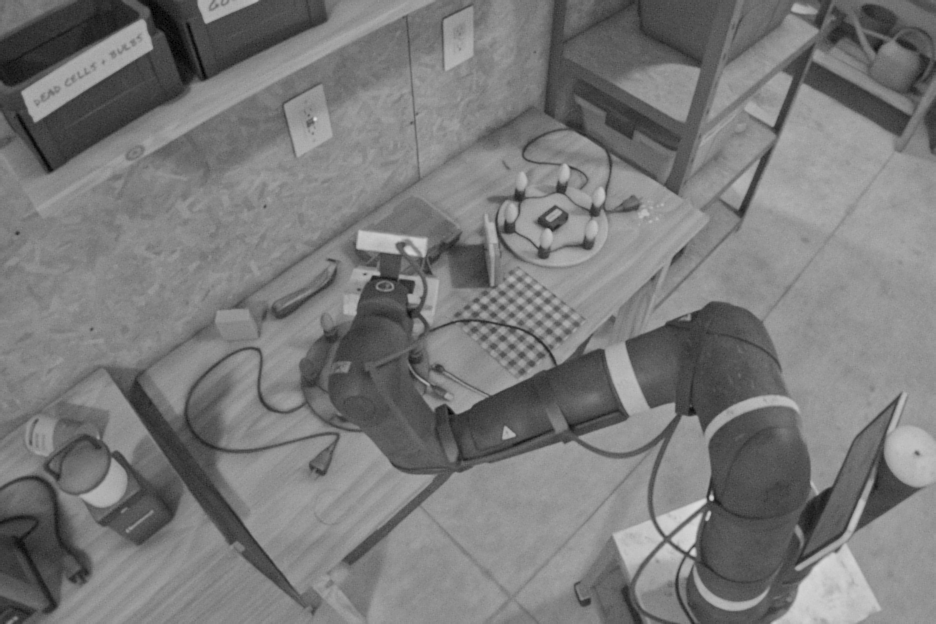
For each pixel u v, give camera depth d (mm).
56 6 789
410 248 871
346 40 885
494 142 1720
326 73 1220
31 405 1146
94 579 986
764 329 714
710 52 1346
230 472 1196
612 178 1640
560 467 1992
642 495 1934
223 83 814
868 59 2827
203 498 1329
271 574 1480
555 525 1886
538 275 1462
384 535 1834
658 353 740
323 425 1254
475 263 1483
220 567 1126
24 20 768
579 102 1797
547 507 1919
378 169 1504
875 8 2951
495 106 1685
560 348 1352
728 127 1916
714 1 1502
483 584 1789
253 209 1295
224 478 1189
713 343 702
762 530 652
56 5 788
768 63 1685
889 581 1740
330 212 1472
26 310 1028
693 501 1918
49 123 690
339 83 1259
